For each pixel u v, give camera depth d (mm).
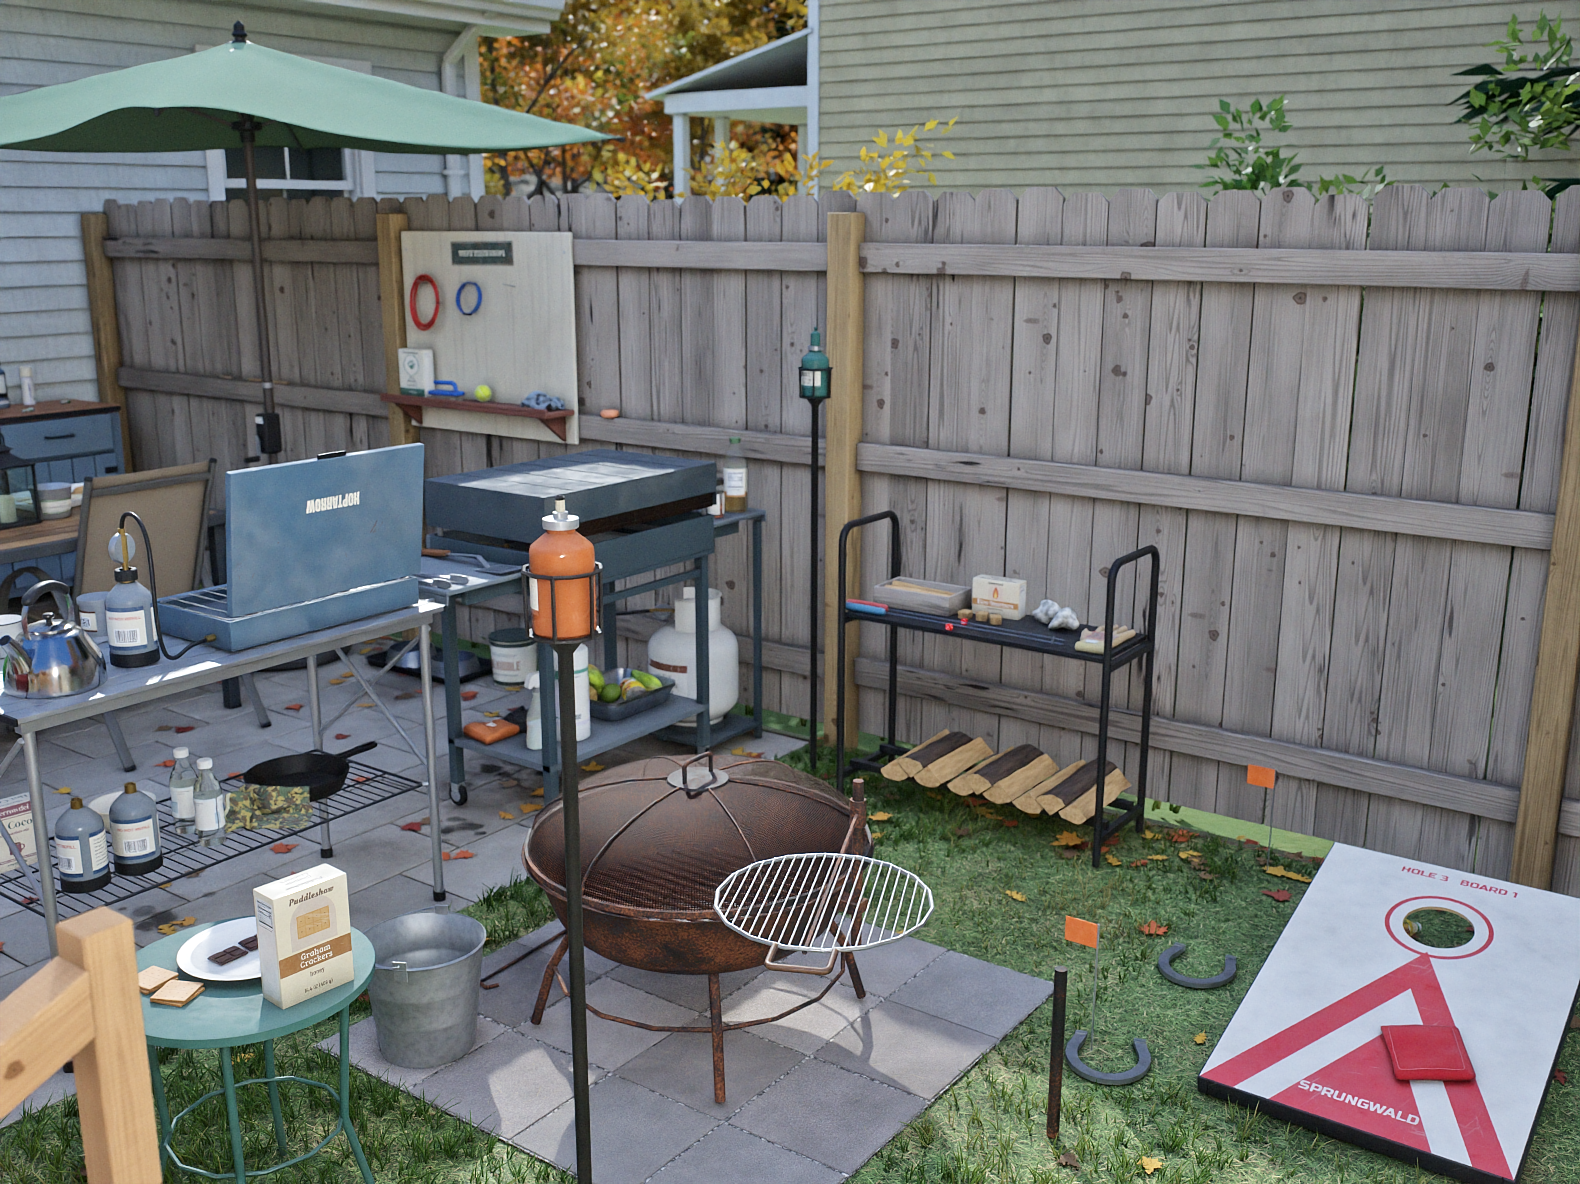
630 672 5006
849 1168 2849
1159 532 4388
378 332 6229
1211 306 4169
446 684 4521
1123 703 4563
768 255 4960
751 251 4997
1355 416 4000
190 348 7033
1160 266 4192
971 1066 3201
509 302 5674
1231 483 4194
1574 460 3630
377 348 6253
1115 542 4475
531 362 5668
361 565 3608
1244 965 3644
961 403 4689
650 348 5392
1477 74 9403
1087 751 4667
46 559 6840
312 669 4109
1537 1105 2900
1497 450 3809
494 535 4251
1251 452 4183
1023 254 4427
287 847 4302
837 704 4605
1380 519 3975
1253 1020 3213
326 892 2479
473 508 4281
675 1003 3454
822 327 4938
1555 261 3616
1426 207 3798
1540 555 3800
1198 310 4192
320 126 4924
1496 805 3943
